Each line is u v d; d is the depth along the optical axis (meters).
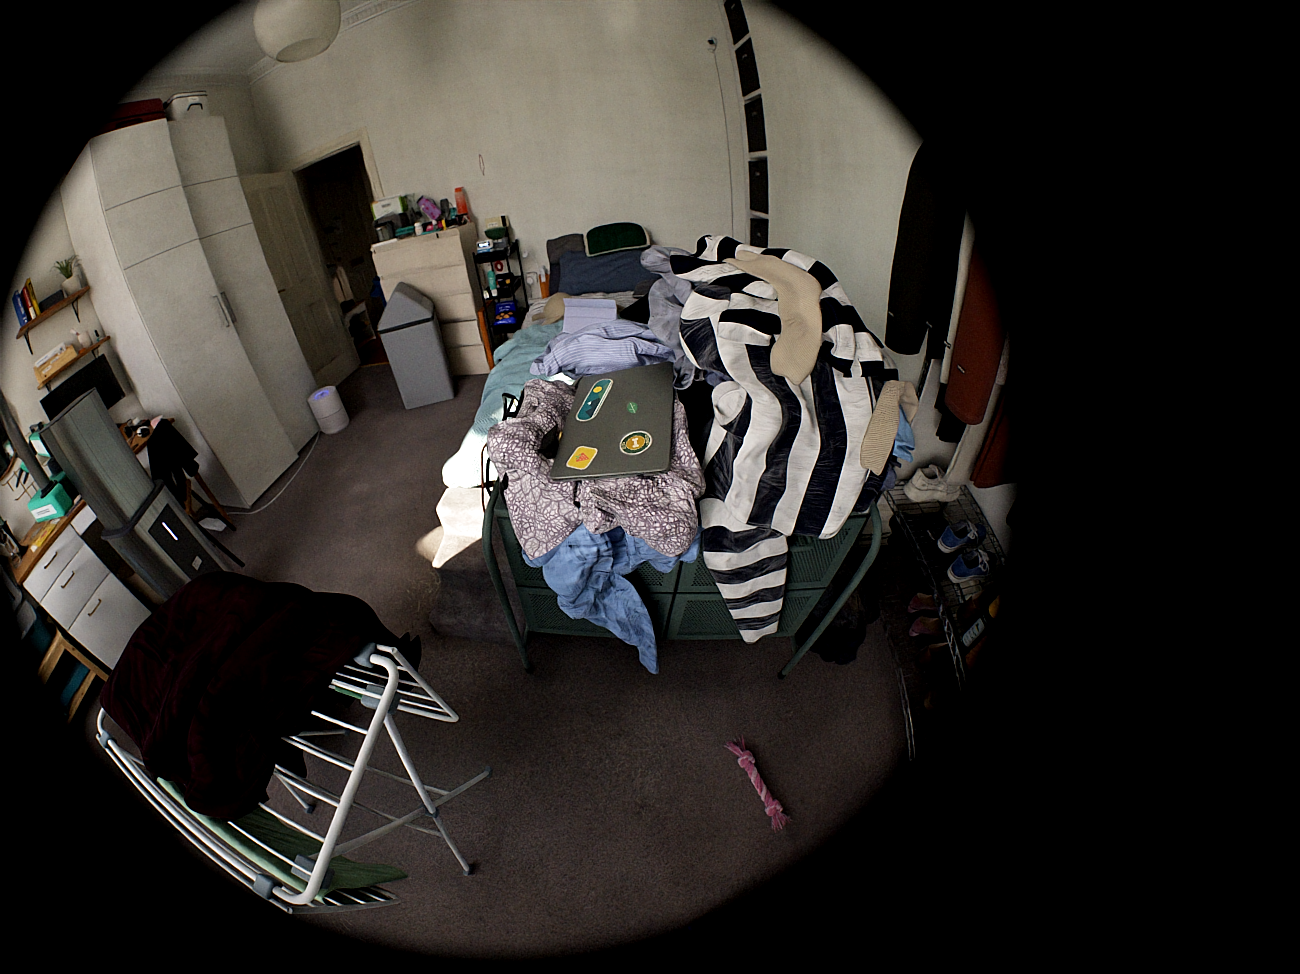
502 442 0.737
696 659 1.075
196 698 0.423
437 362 2.618
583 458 0.684
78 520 1.139
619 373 0.823
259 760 0.355
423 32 1.858
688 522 0.575
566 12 1.639
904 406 0.521
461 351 2.977
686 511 0.582
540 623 1.069
